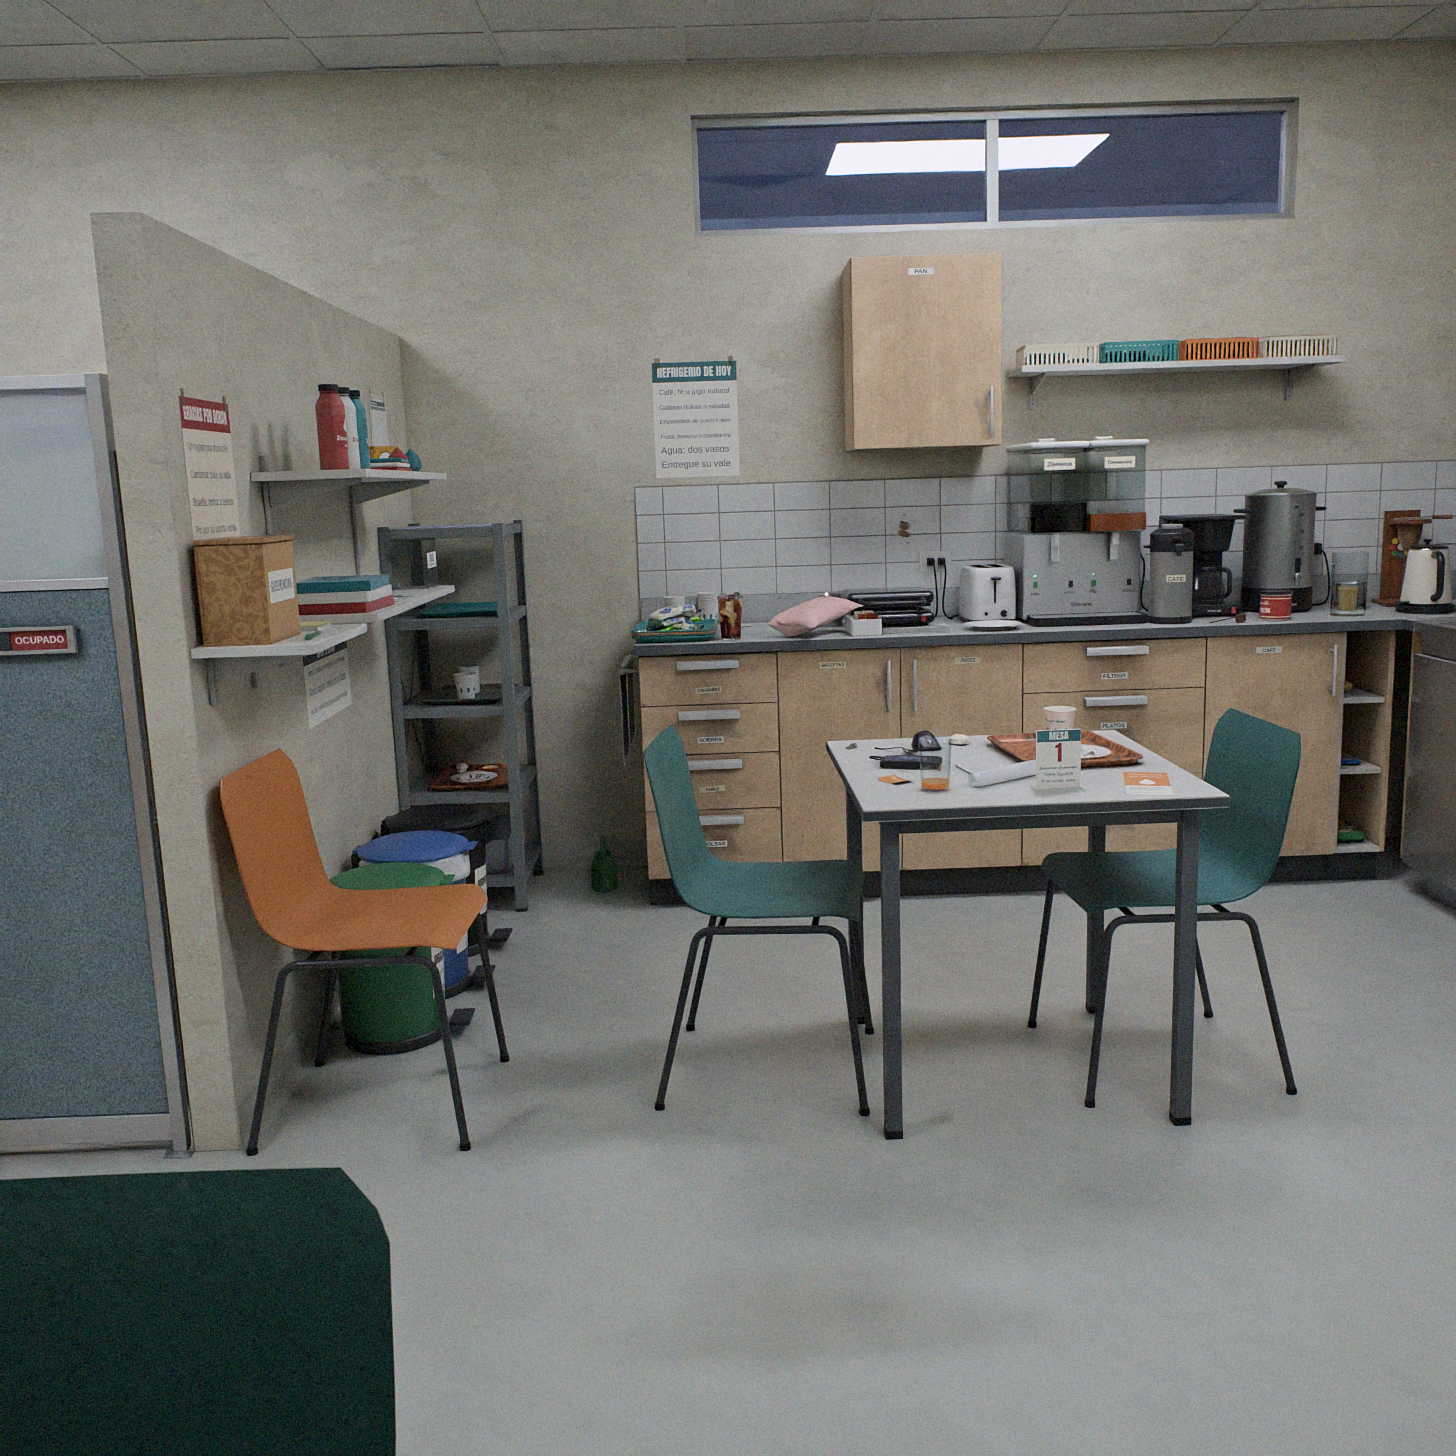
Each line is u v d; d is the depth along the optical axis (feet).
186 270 9.138
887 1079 9.317
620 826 16.441
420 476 12.149
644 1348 7.202
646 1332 7.339
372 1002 11.033
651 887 14.842
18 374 15.372
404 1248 8.238
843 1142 9.382
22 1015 9.367
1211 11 13.825
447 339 15.389
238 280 10.147
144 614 8.875
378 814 13.698
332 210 15.120
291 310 11.416
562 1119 9.865
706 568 15.889
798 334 15.450
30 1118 9.509
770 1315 7.453
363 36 13.721
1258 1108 9.679
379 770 13.800
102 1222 3.810
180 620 8.886
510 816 15.979
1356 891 14.547
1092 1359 6.992
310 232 15.157
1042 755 9.146
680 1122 9.758
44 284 15.204
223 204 15.088
